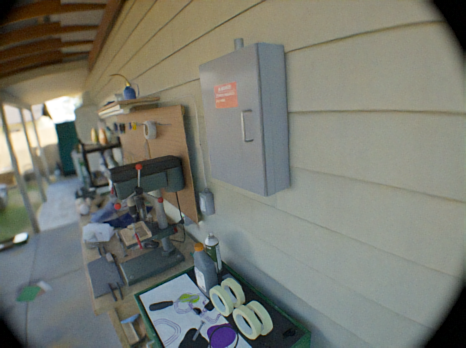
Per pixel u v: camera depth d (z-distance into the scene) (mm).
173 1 1066
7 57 2378
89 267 1304
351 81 506
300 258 772
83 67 3696
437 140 394
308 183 683
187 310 906
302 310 831
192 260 1305
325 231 673
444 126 380
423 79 386
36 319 1928
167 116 1301
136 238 1116
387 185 490
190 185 1263
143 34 1484
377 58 449
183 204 1425
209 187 1220
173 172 1225
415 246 462
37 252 3128
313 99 597
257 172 678
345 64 509
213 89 763
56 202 5187
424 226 443
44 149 7666
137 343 1473
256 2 661
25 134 4873
